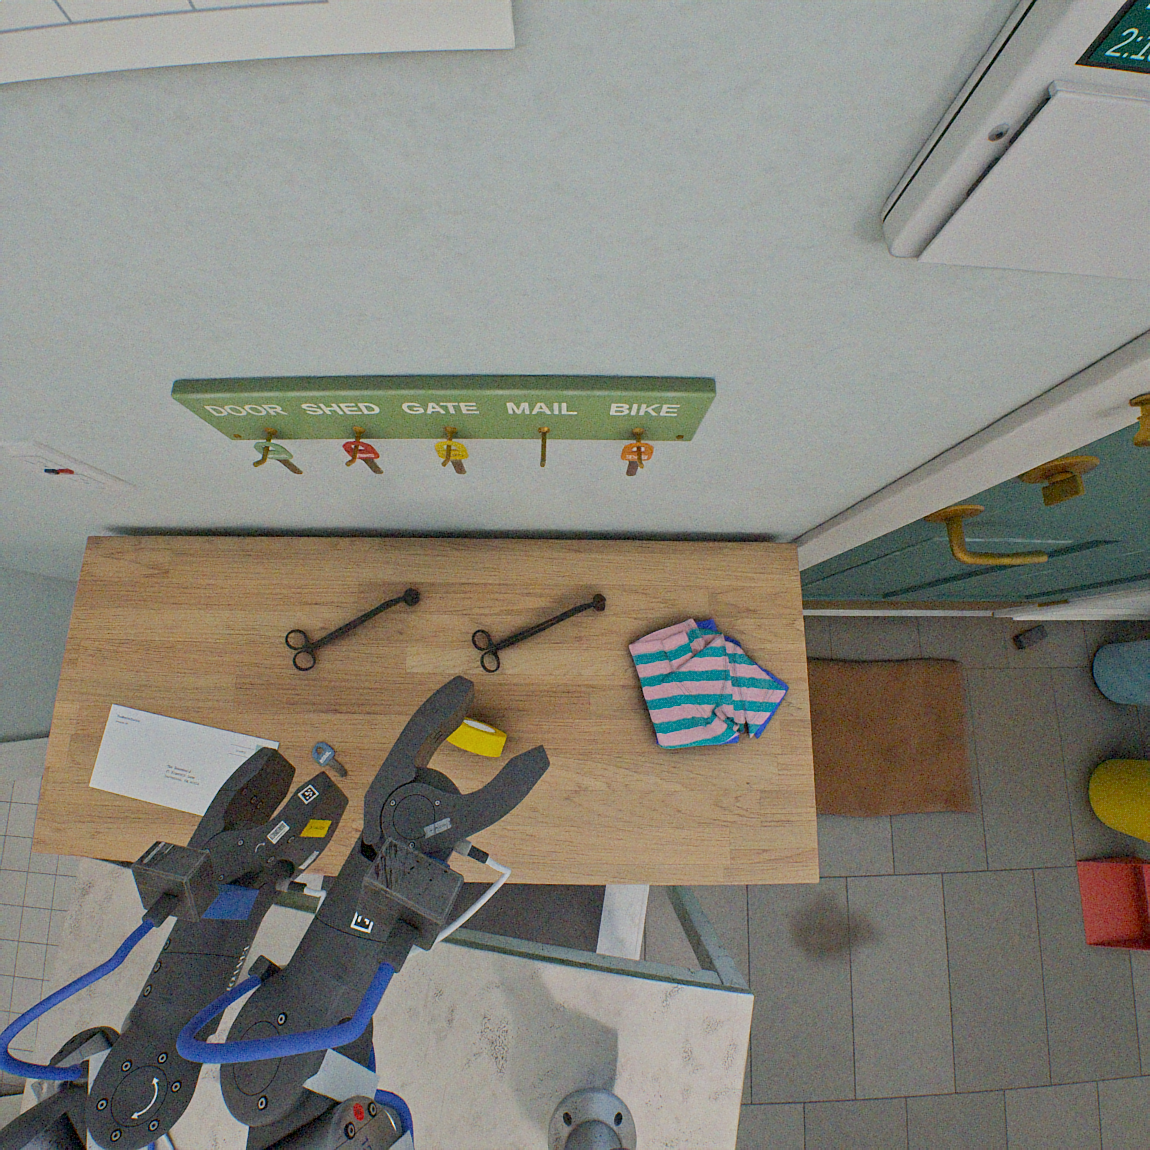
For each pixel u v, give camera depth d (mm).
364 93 156
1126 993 1286
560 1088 550
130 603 637
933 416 356
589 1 131
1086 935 1321
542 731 602
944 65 142
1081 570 930
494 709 607
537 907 1076
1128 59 117
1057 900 1344
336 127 166
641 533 686
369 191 192
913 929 1336
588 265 230
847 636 1512
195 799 584
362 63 147
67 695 612
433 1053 558
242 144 171
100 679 616
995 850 1377
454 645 624
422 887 217
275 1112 240
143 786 587
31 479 498
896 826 1396
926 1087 1249
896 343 277
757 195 191
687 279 237
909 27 133
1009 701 1466
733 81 151
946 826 1393
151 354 294
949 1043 1271
